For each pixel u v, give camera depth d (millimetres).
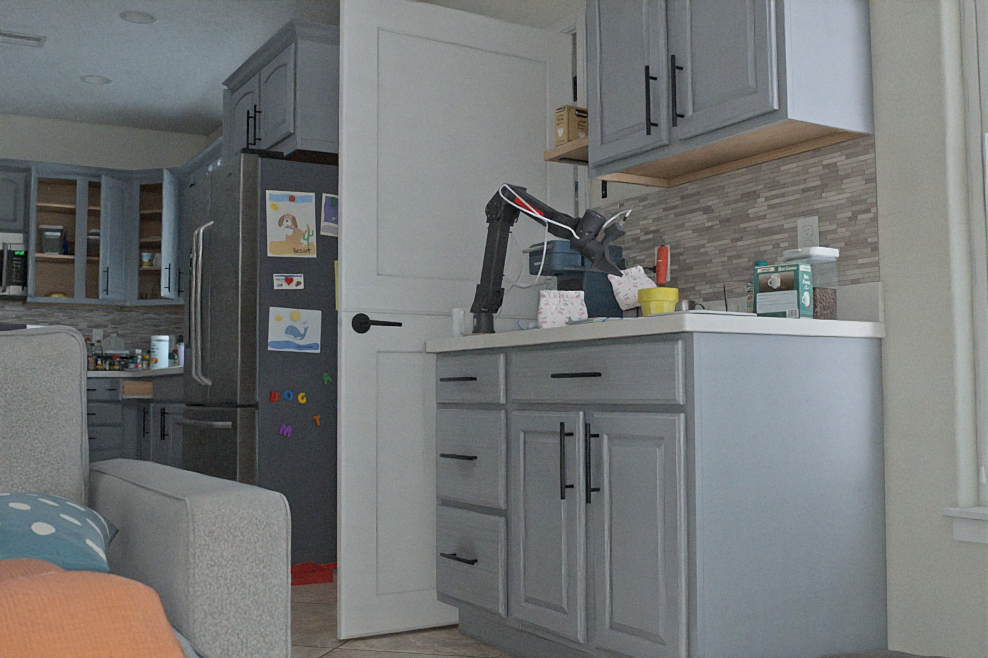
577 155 3444
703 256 3122
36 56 6074
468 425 3048
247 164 4357
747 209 2969
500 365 2909
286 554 1511
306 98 4486
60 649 895
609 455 2474
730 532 2272
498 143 3544
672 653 2245
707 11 2659
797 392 2401
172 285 7101
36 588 945
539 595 2701
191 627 1434
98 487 1978
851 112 2554
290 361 4404
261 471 4312
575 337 2572
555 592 2639
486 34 3533
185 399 5008
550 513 2669
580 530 2559
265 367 4347
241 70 5081
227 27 5648
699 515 2230
